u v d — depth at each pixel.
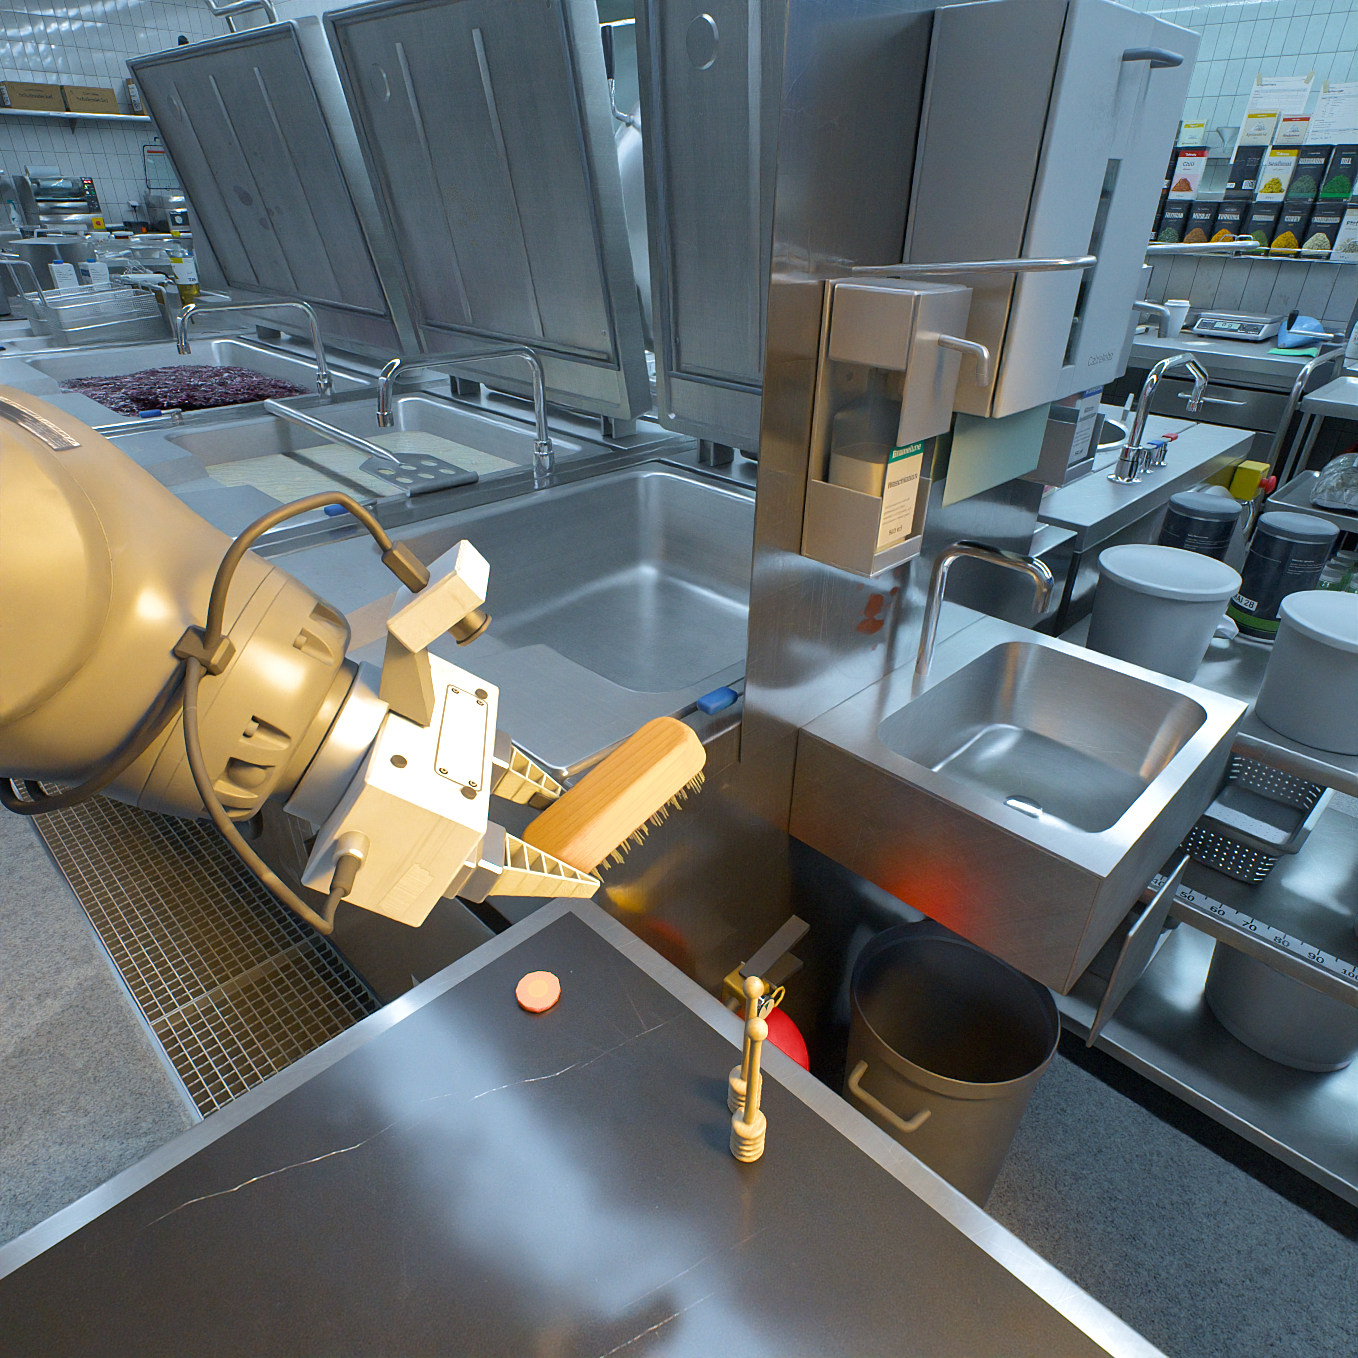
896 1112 1.189
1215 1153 1.423
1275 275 3.591
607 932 0.674
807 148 0.642
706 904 0.951
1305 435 3.503
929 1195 0.501
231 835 0.259
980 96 0.682
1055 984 0.827
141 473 0.305
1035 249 0.700
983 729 1.175
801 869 1.091
